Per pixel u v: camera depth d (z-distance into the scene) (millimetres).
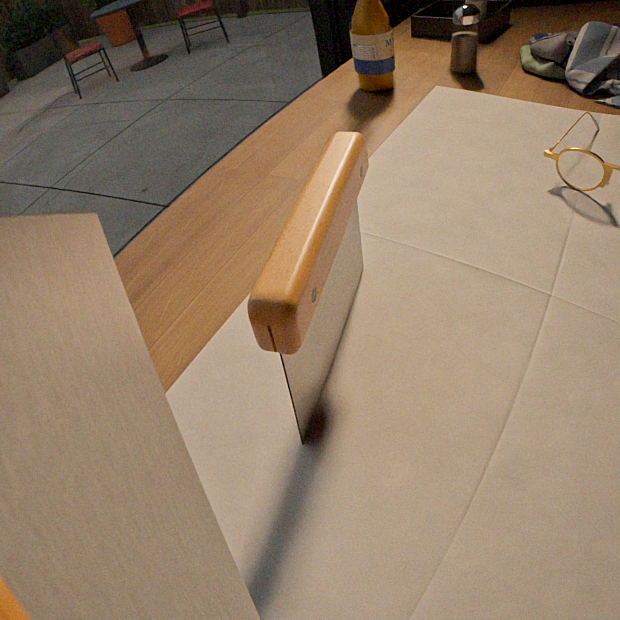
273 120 519
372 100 500
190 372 328
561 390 248
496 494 228
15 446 58
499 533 217
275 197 421
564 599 188
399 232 355
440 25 578
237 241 397
